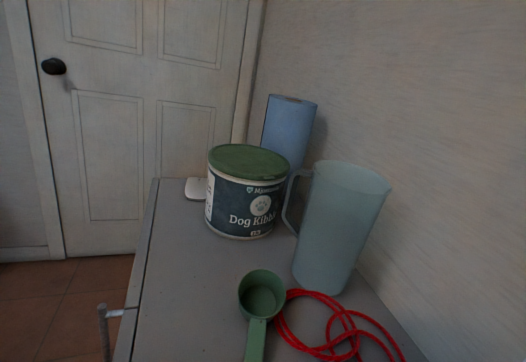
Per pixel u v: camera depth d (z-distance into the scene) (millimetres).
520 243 281
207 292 390
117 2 1001
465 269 332
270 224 538
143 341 310
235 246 496
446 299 353
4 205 1187
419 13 413
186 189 622
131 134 1217
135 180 1315
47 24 966
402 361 345
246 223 498
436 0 386
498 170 303
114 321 1128
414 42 420
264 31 1185
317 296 415
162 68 1141
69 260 1371
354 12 570
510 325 286
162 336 319
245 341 333
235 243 504
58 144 1143
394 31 460
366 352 351
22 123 1077
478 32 330
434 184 377
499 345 294
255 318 327
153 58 1115
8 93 1022
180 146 1311
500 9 308
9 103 1036
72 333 1052
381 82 484
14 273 1243
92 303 1182
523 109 283
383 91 479
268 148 616
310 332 362
